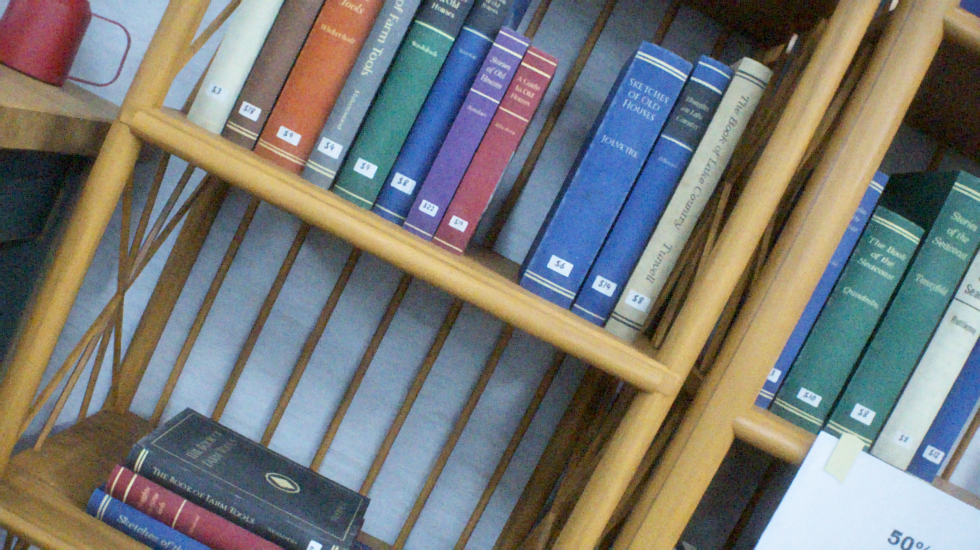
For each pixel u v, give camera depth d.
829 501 0.690
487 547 1.026
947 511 0.688
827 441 0.686
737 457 1.006
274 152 0.739
